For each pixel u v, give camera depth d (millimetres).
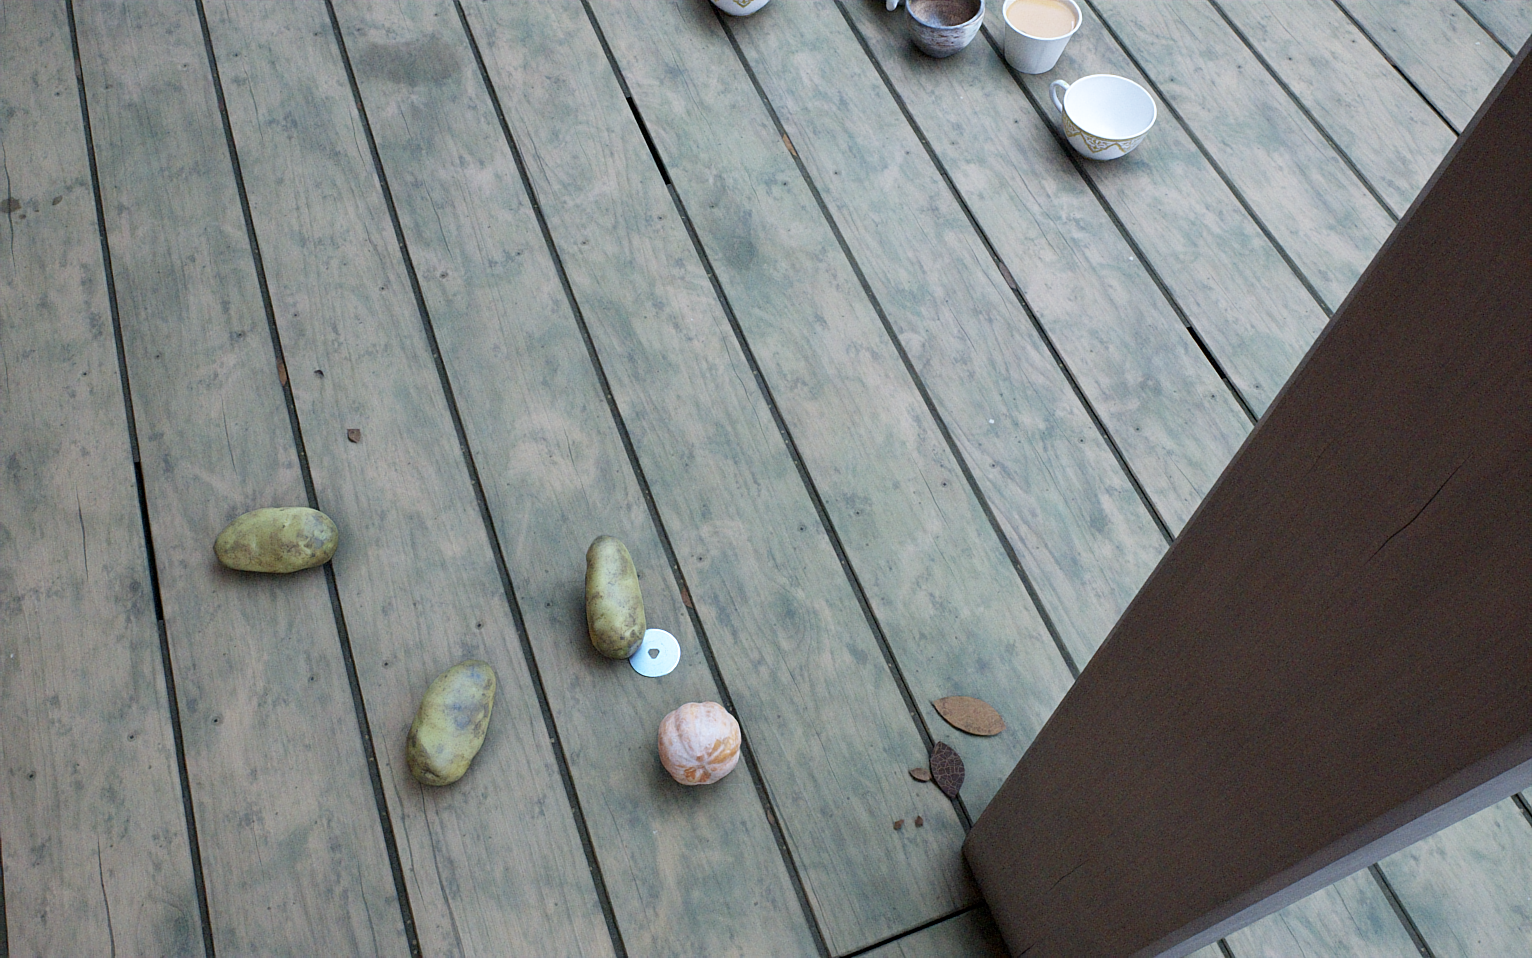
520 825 965
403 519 1101
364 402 1164
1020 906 856
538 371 1185
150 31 1419
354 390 1171
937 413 1172
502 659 1035
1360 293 361
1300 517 420
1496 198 306
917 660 1041
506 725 1006
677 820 968
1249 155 1351
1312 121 1383
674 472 1130
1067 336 1219
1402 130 1374
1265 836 508
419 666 1030
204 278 1236
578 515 1106
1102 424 1168
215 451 1133
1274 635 457
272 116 1353
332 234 1269
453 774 956
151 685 1017
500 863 950
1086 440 1157
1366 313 361
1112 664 597
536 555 1085
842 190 1313
